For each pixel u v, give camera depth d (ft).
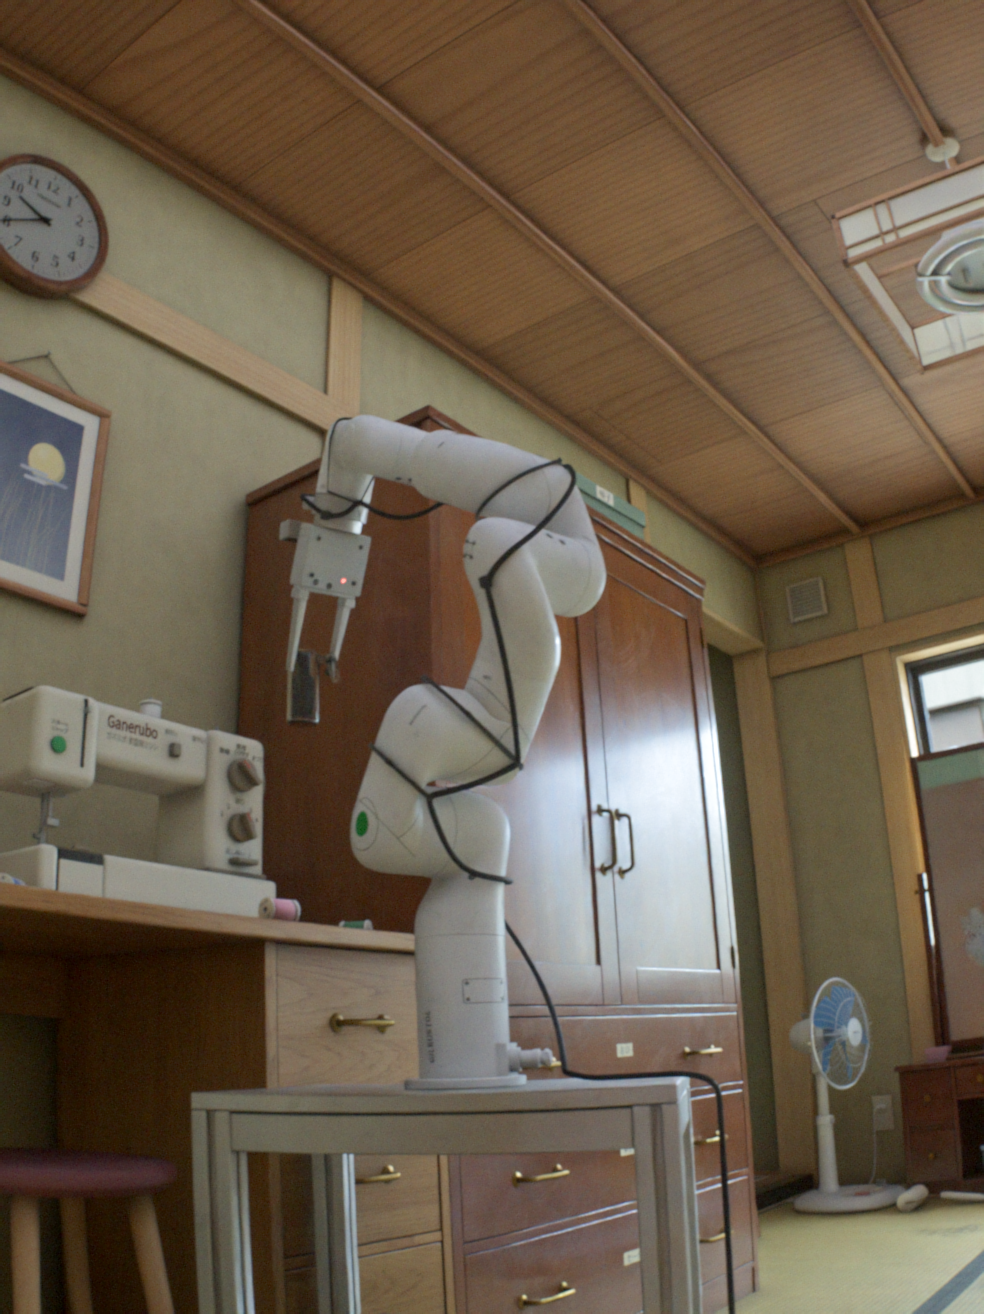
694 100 7.048
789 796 13.218
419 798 3.638
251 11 6.015
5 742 4.456
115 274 6.672
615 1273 5.703
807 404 10.803
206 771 5.030
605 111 7.143
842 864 12.583
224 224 7.634
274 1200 3.955
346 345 8.416
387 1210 4.409
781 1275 7.326
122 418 6.486
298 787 6.165
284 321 7.942
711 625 13.032
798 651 13.571
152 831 5.973
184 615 6.549
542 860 6.174
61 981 5.065
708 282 8.976
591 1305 5.459
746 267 8.791
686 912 7.365
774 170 7.705
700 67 6.758
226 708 6.645
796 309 9.335
